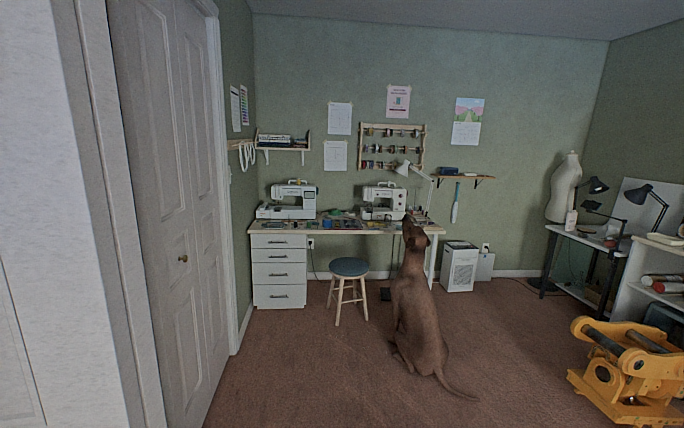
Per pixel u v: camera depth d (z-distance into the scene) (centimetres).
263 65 257.3
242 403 167.4
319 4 225.5
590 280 290.7
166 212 114.0
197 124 141.9
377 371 193.9
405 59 267.2
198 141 143.4
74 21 27.7
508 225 320.0
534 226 323.4
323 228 239.8
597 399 160.5
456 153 294.0
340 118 274.7
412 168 267.8
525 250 330.0
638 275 208.7
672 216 226.6
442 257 322.2
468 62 273.1
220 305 181.6
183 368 129.5
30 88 25.9
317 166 284.0
